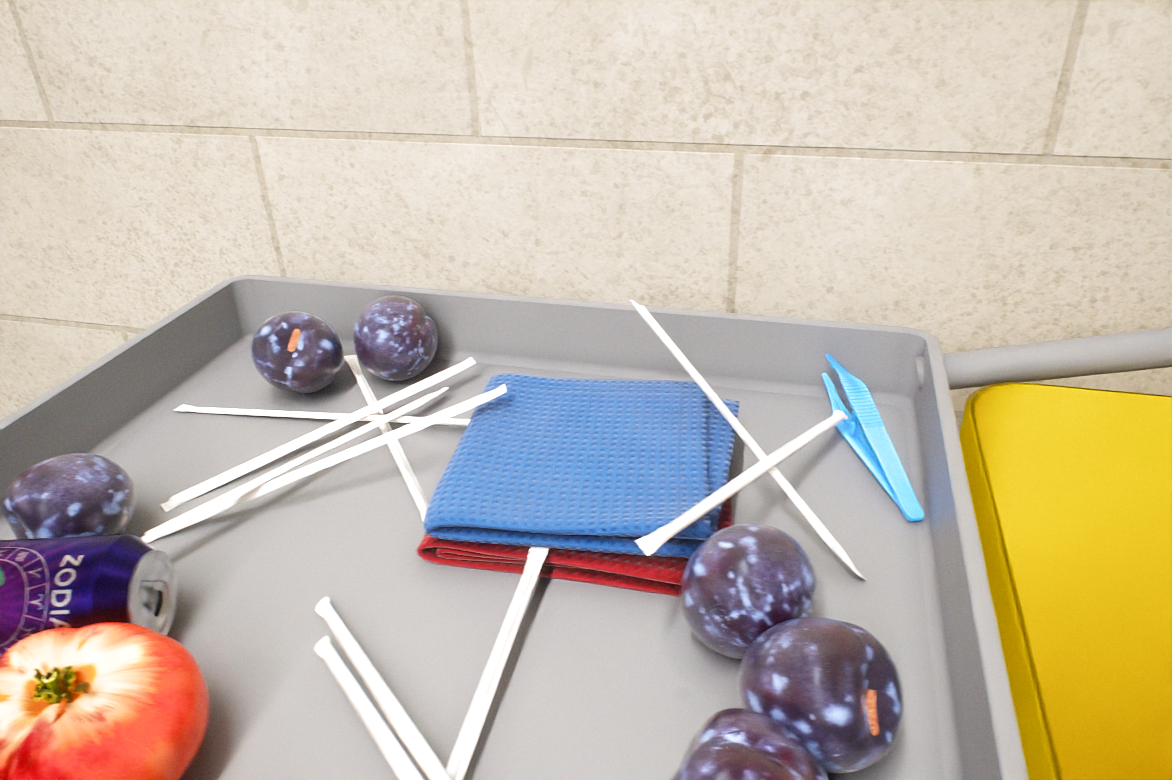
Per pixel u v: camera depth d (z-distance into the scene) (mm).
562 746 353
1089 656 596
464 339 650
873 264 619
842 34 550
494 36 608
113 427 568
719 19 564
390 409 594
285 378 584
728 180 616
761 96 582
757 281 648
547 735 358
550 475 466
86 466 447
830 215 609
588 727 361
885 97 562
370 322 595
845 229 612
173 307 813
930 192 584
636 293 680
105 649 340
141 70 695
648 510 432
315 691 382
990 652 322
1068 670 606
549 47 602
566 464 474
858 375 581
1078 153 549
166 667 336
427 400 582
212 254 770
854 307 639
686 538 417
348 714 371
